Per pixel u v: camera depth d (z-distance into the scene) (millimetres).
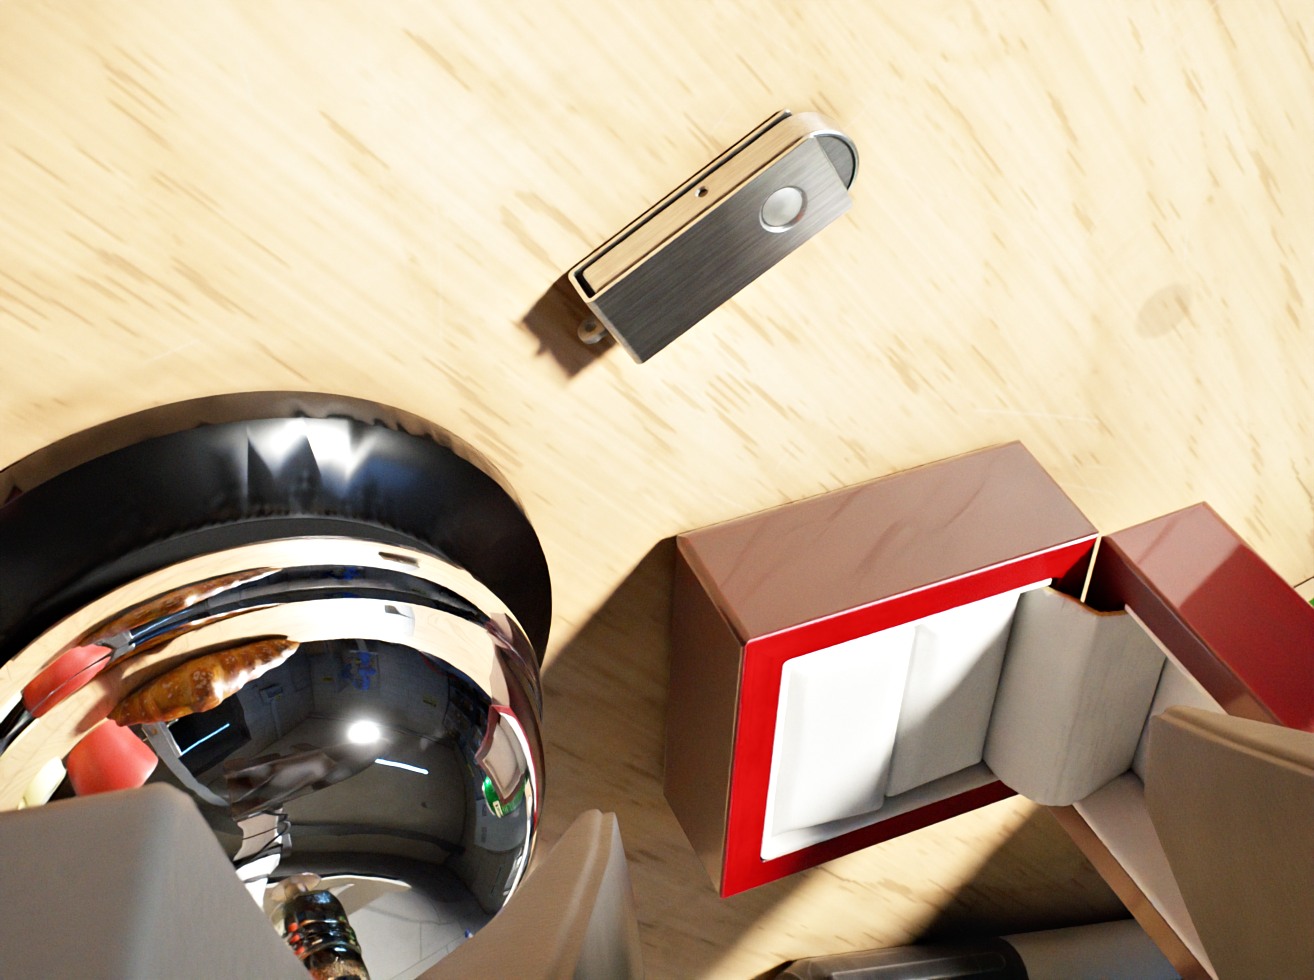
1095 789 276
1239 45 233
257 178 188
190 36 175
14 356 189
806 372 239
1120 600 249
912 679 256
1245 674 231
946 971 338
